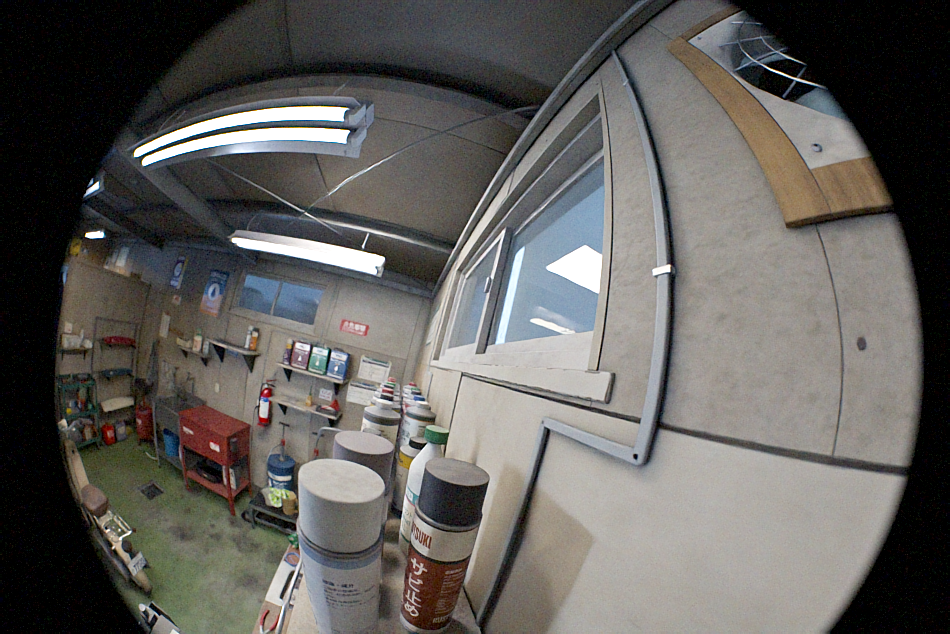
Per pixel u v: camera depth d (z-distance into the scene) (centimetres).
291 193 100.8
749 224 7.2
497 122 57.8
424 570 17.8
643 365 14.4
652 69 10.9
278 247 111.0
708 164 9.1
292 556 70.0
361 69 32.6
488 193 78.1
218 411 155.1
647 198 15.3
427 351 162.1
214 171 56.0
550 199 53.0
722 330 9.3
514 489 25.2
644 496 11.5
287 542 137.7
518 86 41.7
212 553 68.9
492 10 15.8
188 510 82.5
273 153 63.1
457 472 21.1
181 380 138.9
